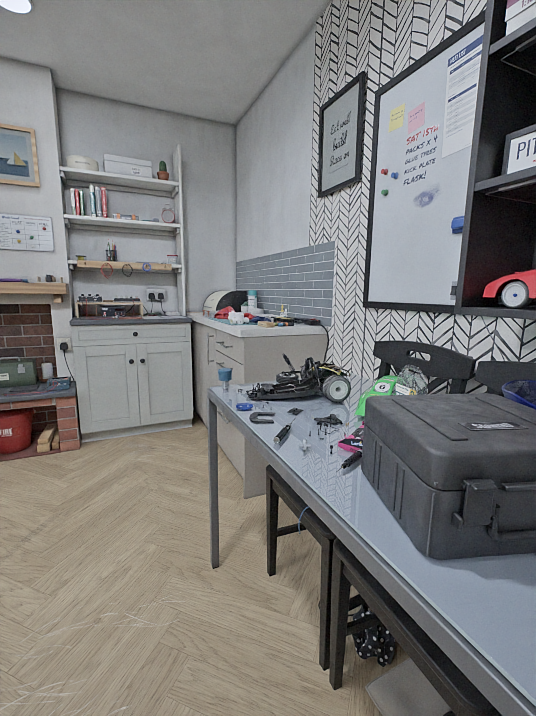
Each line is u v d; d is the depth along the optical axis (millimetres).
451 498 439
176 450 2425
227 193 3033
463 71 1095
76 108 2504
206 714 915
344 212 1703
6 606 1219
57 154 2311
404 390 925
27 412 2350
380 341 1406
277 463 746
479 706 550
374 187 1481
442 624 379
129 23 1842
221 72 2246
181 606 1228
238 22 1826
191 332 2833
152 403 2635
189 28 1872
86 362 2406
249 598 1263
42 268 2383
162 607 1223
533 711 300
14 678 995
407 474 498
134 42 1983
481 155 816
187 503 1822
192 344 2827
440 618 385
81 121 2528
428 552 457
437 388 1276
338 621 928
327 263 1856
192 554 1470
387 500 564
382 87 1398
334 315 1833
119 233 2747
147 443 2530
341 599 917
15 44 2011
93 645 1089
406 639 701
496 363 988
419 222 1286
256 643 1102
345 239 1709
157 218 2664
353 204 1638
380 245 1476
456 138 1130
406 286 1361
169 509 1771
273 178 2380
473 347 1138
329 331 1885
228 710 925
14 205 2264
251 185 2737
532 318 729
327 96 1768
